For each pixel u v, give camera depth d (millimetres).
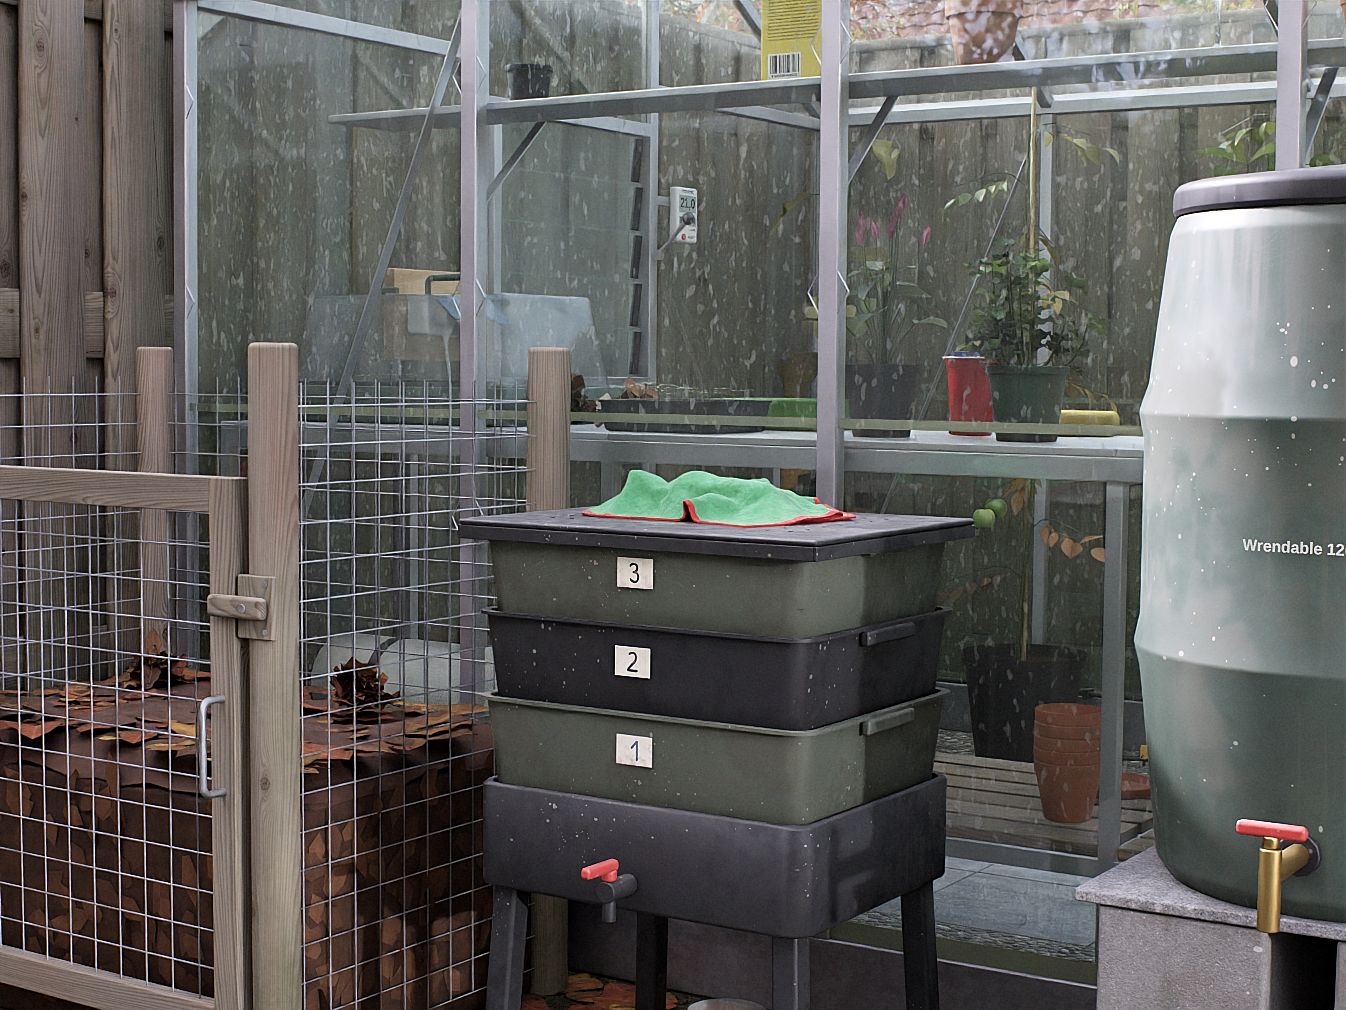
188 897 2762
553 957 3098
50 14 3585
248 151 4047
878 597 2457
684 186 5301
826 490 2940
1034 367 2916
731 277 5572
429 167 4458
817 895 2339
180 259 3630
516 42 4719
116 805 2829
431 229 4473
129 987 2743
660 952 2858
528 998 3073
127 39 3734
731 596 2355
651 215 4812
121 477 2698
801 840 2319
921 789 2551
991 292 3035
